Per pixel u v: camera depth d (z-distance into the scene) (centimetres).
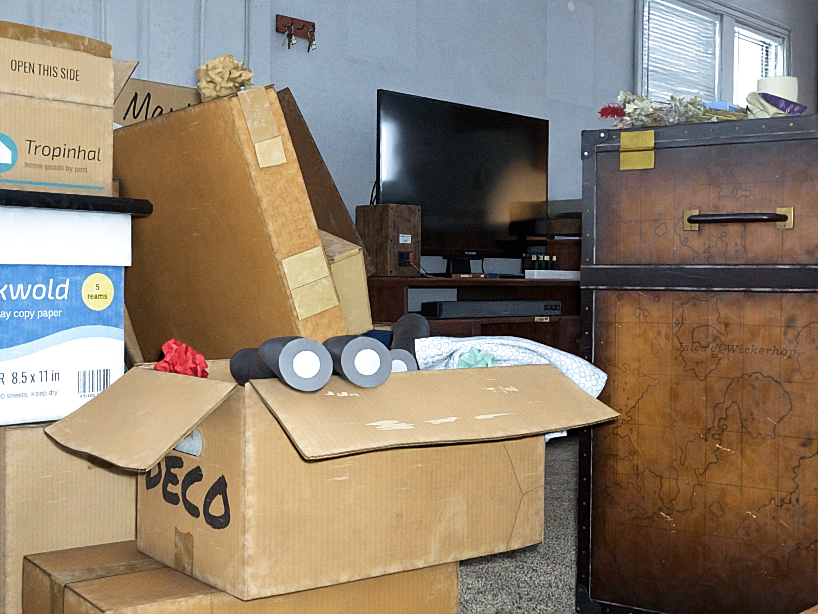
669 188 182.8
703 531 180.4
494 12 459.8
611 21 523.2
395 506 134.5
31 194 151.3
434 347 150.5
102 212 162.8
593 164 190.4
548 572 228.2
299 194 171.2
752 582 175.9
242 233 175.7
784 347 172.5
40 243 156.0
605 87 520.8
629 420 187.5
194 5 352.3
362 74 405.4
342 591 136.8
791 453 172.1
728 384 177.7
